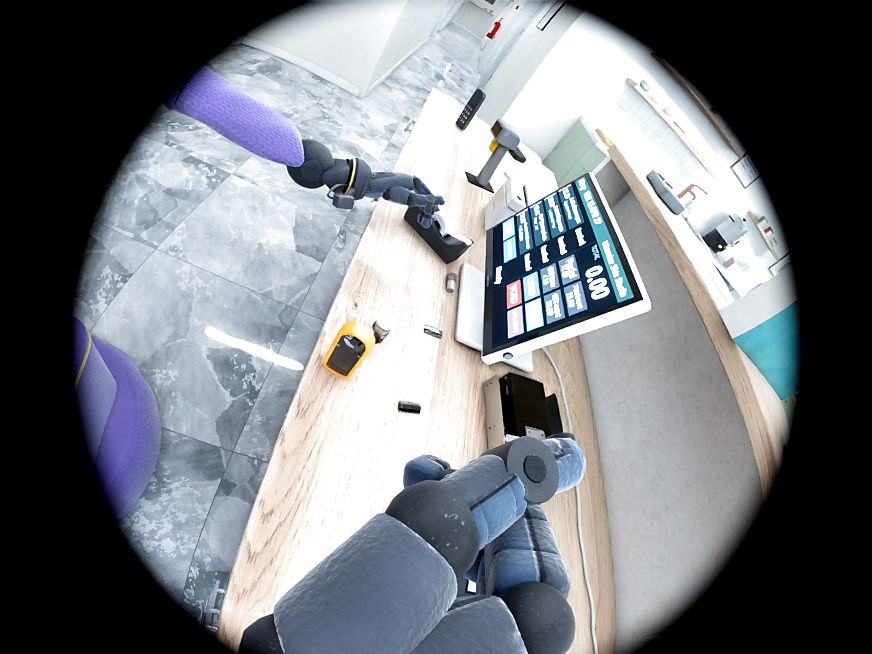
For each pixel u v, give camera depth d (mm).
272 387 1099
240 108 352
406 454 445
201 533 794
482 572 93
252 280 1250
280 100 1946
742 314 385
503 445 87
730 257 3209
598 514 577
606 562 530
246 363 1090
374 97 2657
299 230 1498
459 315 620
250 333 1147
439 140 1026
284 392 1112
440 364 556
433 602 53
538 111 2457
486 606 58
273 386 1102
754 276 3338
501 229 681
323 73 2361
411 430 467
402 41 2789
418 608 51
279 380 1123
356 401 445
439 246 689
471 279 693
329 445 398
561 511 535
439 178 887
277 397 1092
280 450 366
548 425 561
